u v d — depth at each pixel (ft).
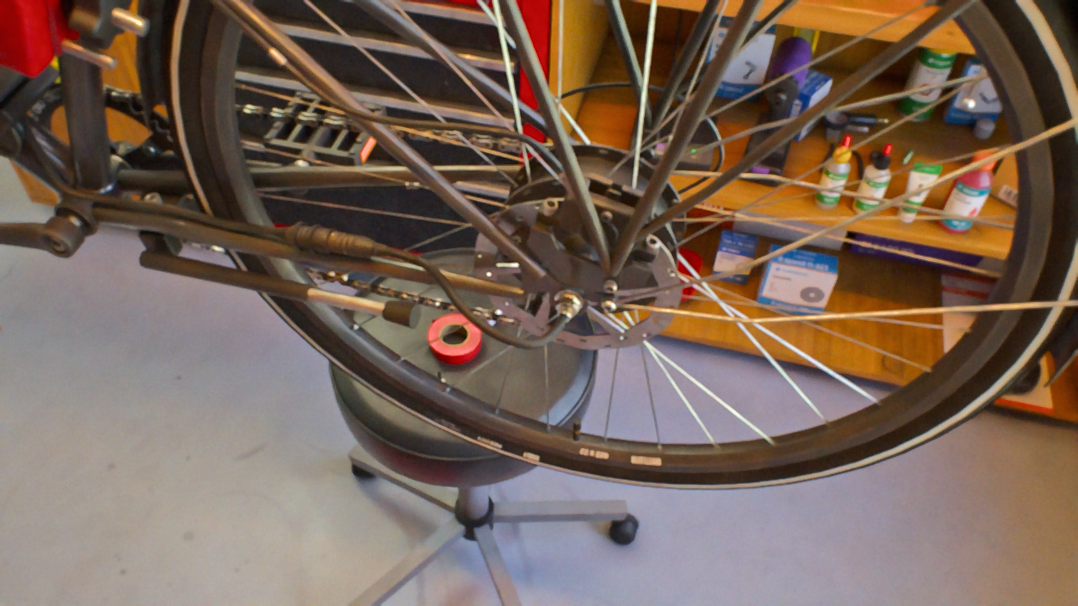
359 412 3.801
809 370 6.402
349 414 3.805
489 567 5.030
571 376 3.911
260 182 2.697
